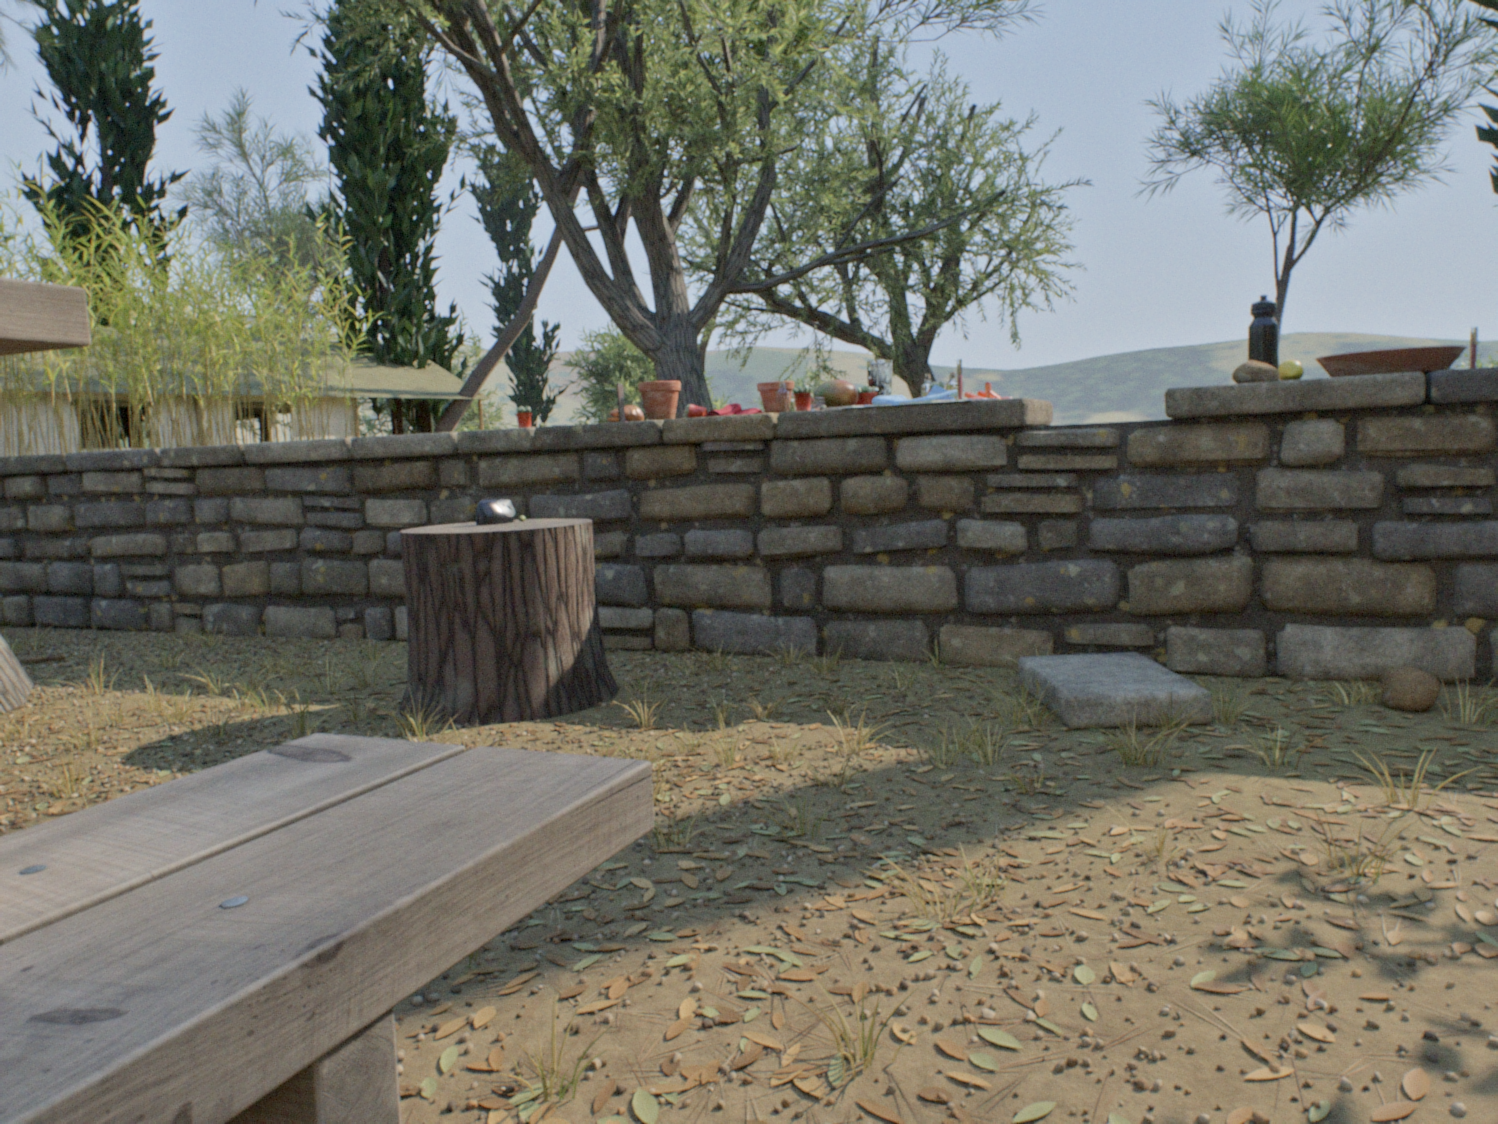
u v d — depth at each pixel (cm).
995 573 289.6
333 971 39.2
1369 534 255.7
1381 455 252.2
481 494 360.4
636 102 670.0
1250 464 263.6
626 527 338.7
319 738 68.5
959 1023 114.0
